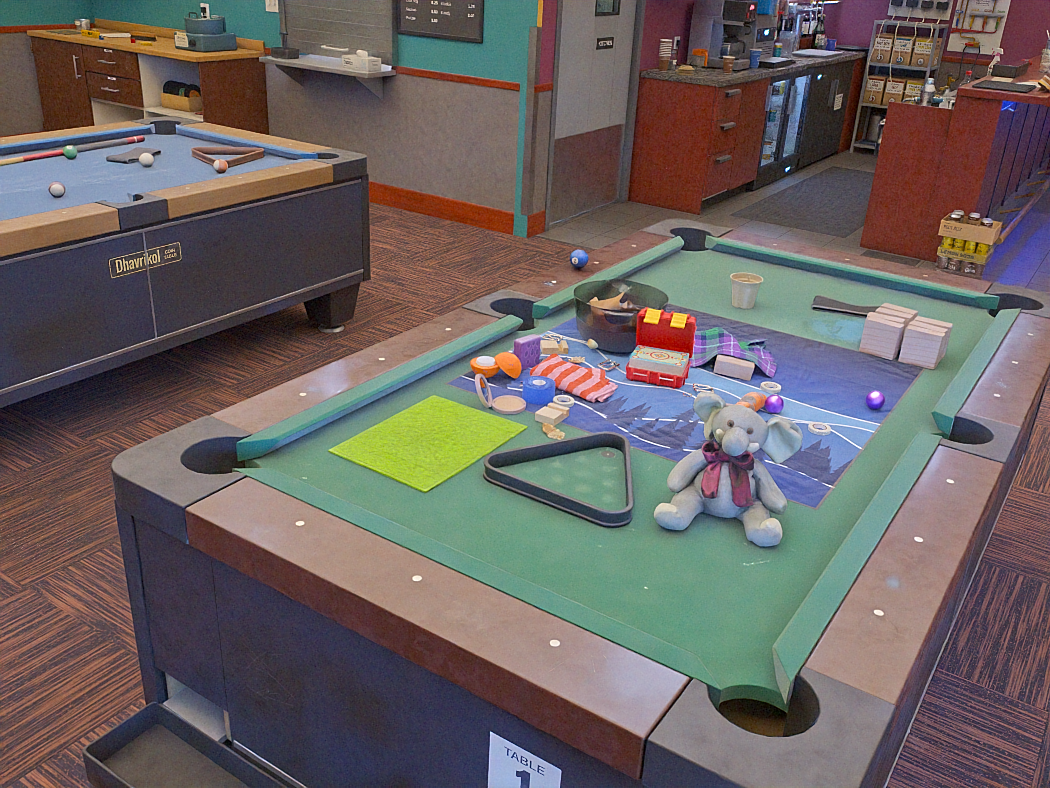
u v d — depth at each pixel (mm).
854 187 7909
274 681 1663
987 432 2035
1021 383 2268
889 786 2178
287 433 1864
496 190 6085
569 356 2386
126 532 1770
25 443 3394
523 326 2660
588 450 1948
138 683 2353
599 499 1778
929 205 5960
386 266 5414
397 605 1398
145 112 6859
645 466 1900
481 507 1732
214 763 1876
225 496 1642
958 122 5706
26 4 7257
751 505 1706
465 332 2383
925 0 8840
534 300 2617
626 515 1697
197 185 3591
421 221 6309
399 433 1965
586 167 6523
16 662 2397
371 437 1943
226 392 3847
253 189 3711
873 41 8917
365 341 4402
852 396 2253
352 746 1594
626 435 2014
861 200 7491
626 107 6763
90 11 7686
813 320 2717
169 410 3679
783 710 1339
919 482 1809
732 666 1379
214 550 1592
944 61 9000
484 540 1637
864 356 2486
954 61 8948
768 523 1639
